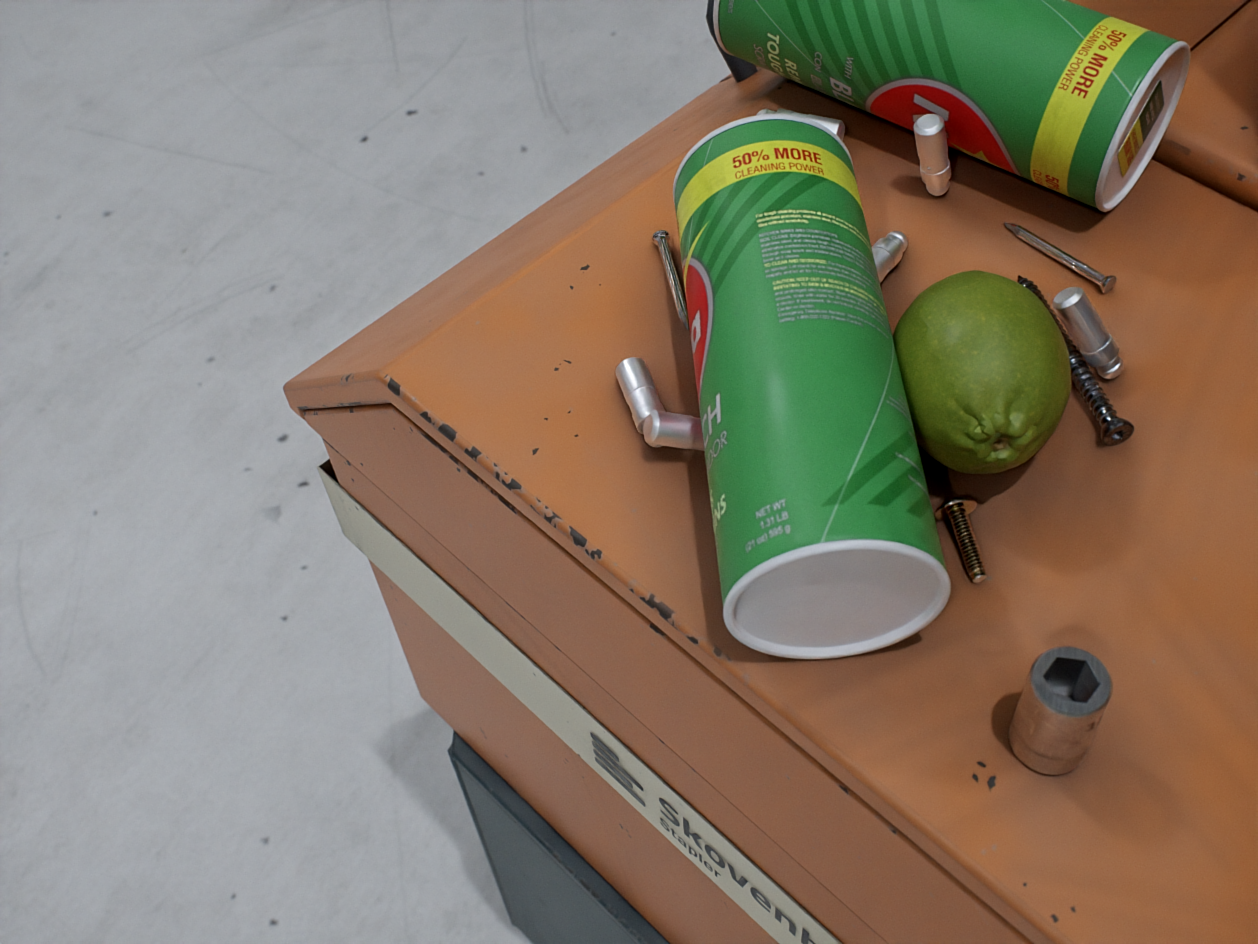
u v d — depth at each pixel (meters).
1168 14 0.617
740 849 0.545
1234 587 0.438
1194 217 0.539
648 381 0.490
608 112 1.701
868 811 0.418
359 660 1.252
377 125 1.712
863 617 0.417
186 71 1.802
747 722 0.448
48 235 1.625
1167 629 0.431
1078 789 0.401
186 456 1.409
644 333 0.520
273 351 1.491
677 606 0.446
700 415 0.447
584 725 0.600
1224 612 0.433
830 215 0.456
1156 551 0.448
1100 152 0.503
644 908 0.738
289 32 1.841
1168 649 0.427
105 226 1.628
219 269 1.573
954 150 0.571
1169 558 0.446
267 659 1.258
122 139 1.725
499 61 1.776
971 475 0.471
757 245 0.447
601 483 0.478
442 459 0.518
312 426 0.630
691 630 0.441
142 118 1.748
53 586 1.321
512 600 0.563
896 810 0.403
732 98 0.650
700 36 1.783
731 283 0.444
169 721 1.226
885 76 0.543
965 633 0.434
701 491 0.474
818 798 0.443
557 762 0.683
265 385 1.461
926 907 0.431
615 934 0.787
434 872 1.127
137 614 1.296
